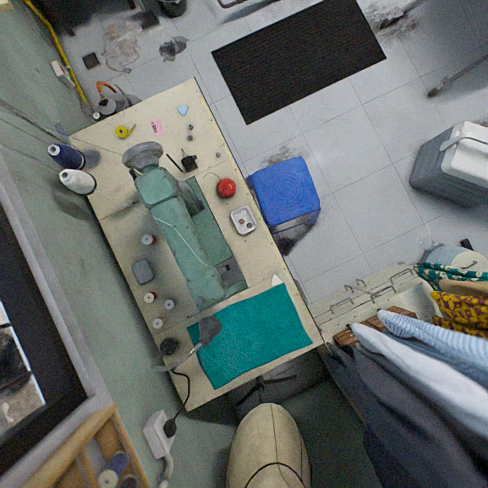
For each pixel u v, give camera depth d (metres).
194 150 1.185
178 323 1.150
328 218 1.937
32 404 1.746
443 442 0.406
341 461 1.208
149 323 1.150
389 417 0.496
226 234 1.168
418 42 1.999
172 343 1.125
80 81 1.978
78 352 0.764
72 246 0.970
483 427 0.438
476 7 2.010
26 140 0.999
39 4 1.978
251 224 1.163
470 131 1.566
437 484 0.407
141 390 0.965
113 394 0.820
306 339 1.147
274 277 1.155
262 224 1.170
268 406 1.070
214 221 1.169
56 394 0.722
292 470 0.852
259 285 1.159
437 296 0.841
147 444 0.860
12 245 0.748
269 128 1.966
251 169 1.952
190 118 1.191
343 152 1.959
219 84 1.980
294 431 0.986
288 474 0.812
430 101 1.978
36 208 0.878
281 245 1.926
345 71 1.982
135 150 0.895
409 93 1.981
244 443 0.958
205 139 1.187
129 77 1.980
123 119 1.190
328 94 1.979
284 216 1.484
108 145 1.185
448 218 1.939
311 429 1.485
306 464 0.940
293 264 1.921
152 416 0.930
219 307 1.154
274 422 0.975
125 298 1.156
